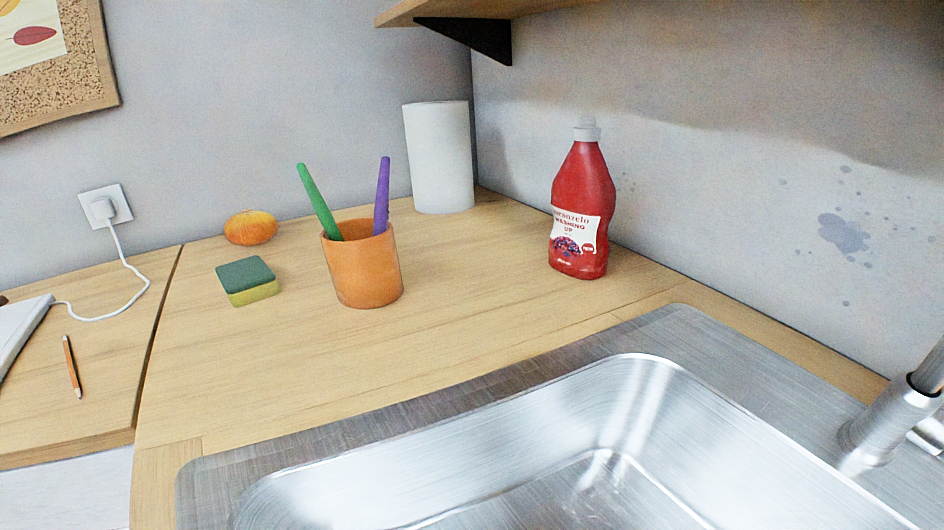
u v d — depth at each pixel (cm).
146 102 54.8
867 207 27.1
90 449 27.2
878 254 27.3
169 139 59.9
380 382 34.5
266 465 25.6
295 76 64.4
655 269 51.1
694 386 32.3
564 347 37.3
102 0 41.9
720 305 42.4
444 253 58.4
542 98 61.7
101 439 27.4
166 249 66.6
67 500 28.0
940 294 22.7
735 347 35.2
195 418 29.8
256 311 45.9
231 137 65.0
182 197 66.0
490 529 34.6
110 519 31.7
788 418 26.3
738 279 42.3
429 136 65.5
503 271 52.6
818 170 30.2
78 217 57.8
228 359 37.5
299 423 29.9
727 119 36.7
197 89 57.9
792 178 32.9
